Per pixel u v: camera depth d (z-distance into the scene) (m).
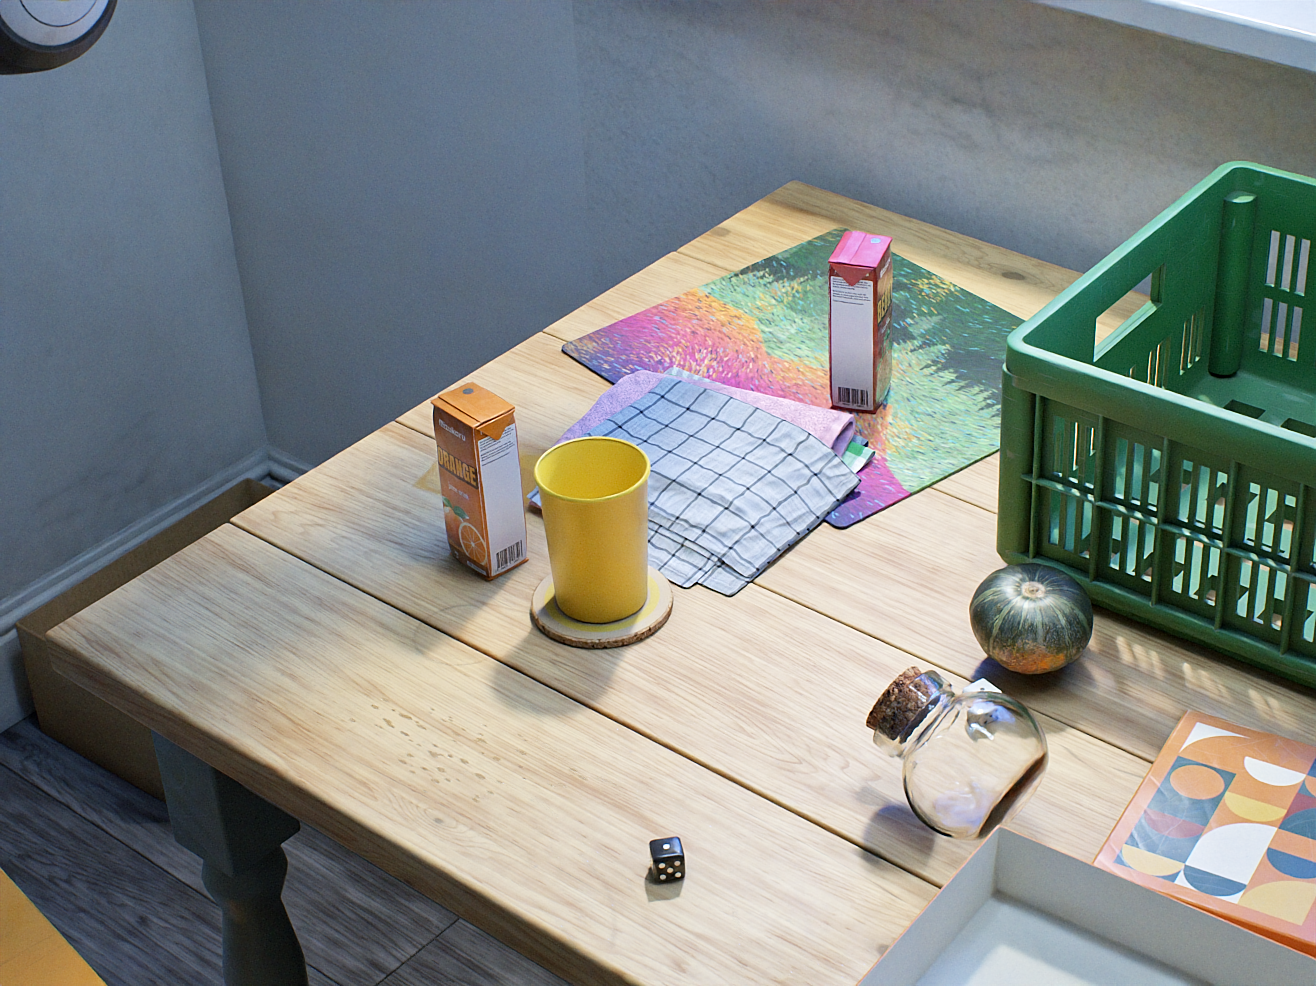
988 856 1.247
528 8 2.157
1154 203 1.797
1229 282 1.627
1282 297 1.625
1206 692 1.405
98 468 2.608
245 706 1.439
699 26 2.026
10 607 2.564
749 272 1.854
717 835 1.323
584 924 1.270
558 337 1.791
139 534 2.675
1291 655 1.392
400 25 2.287
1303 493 1.329
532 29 2.166
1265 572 1.480
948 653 1.448
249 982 1.649
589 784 1.364
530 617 1.499
